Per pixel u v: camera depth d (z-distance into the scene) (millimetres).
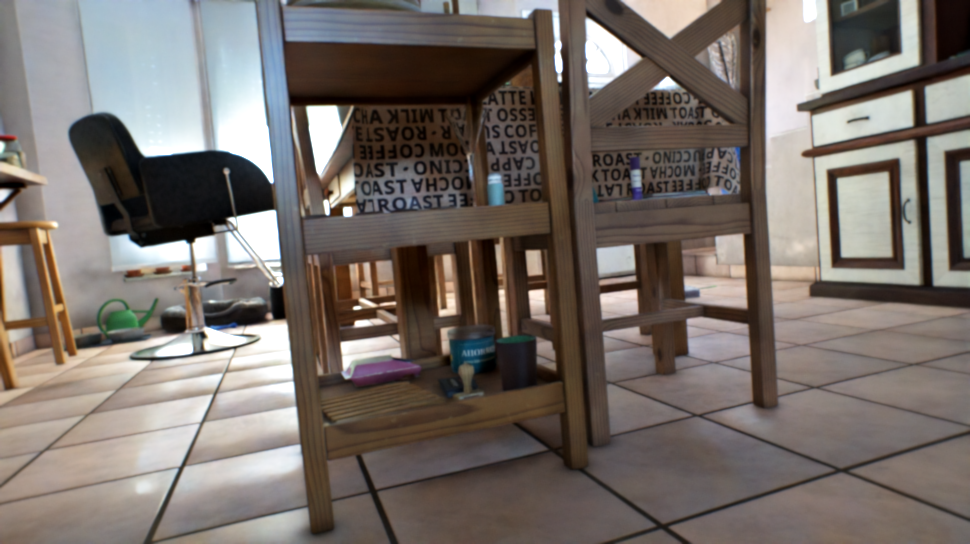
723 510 813
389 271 4594
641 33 1079
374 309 1932
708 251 4360
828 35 2571
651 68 1096
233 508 959
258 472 1110
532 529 808
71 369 2511
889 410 1148
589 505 864
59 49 3391
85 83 3492
